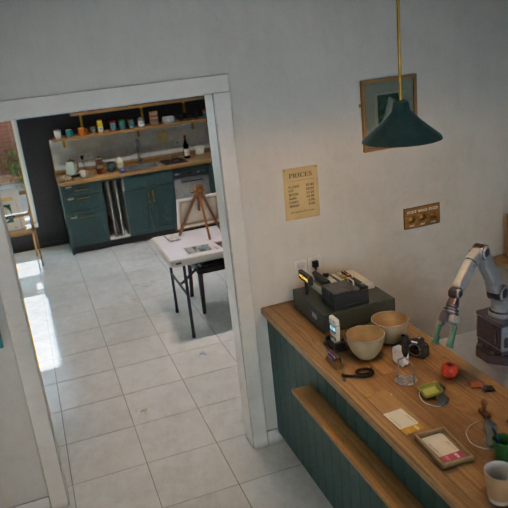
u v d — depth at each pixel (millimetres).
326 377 3016
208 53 3299
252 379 3879
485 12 3780
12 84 3028
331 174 3718
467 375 2876
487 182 4108
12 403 3433
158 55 3218
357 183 3791
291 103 3521
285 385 3732
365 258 3947
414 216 3968
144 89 3220
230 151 3457
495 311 3119
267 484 3711
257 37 3362
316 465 3496
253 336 3804
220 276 6934
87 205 8016
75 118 8264
